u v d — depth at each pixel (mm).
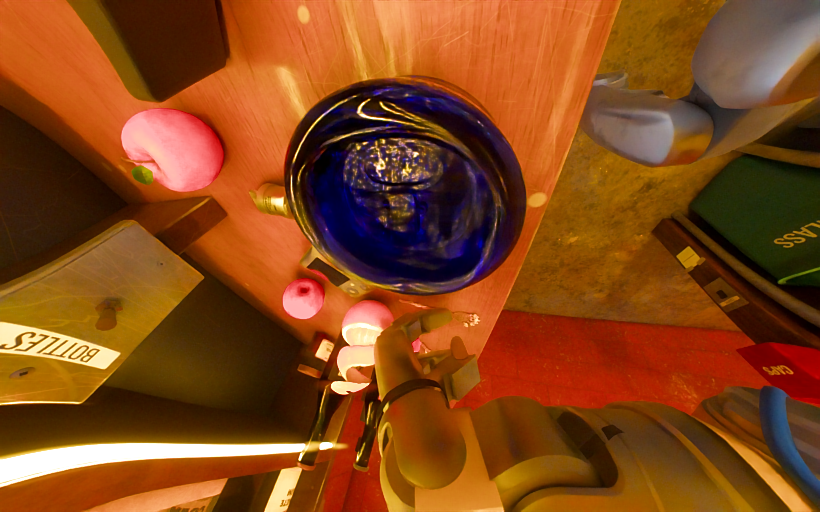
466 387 165
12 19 121
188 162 127
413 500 72
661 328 1441
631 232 997
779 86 145
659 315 1392
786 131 577
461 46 87
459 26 82
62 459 122
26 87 163
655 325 1468
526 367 1476
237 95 127
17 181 198
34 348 97
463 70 93
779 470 66
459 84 98
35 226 209
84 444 143
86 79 140
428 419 102
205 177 144
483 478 74
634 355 1362
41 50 131
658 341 1384
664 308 1326
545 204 133
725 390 93
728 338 1280
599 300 1442
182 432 239
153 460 162
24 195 202
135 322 139
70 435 147
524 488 68
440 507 67
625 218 954
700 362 1225
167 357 348
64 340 105
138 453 157
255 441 326
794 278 538
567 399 1279
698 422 79
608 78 391
